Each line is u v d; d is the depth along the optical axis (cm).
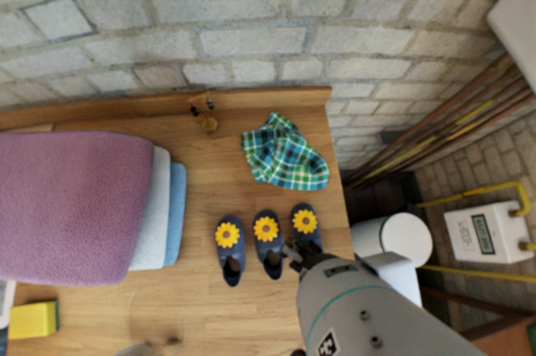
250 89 46.8
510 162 69.9
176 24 32.0
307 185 43.6
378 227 93.7
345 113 60.3
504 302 69.6
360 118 63.3
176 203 40.6
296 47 38.0
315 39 36.2
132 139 29.2
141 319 35.8
